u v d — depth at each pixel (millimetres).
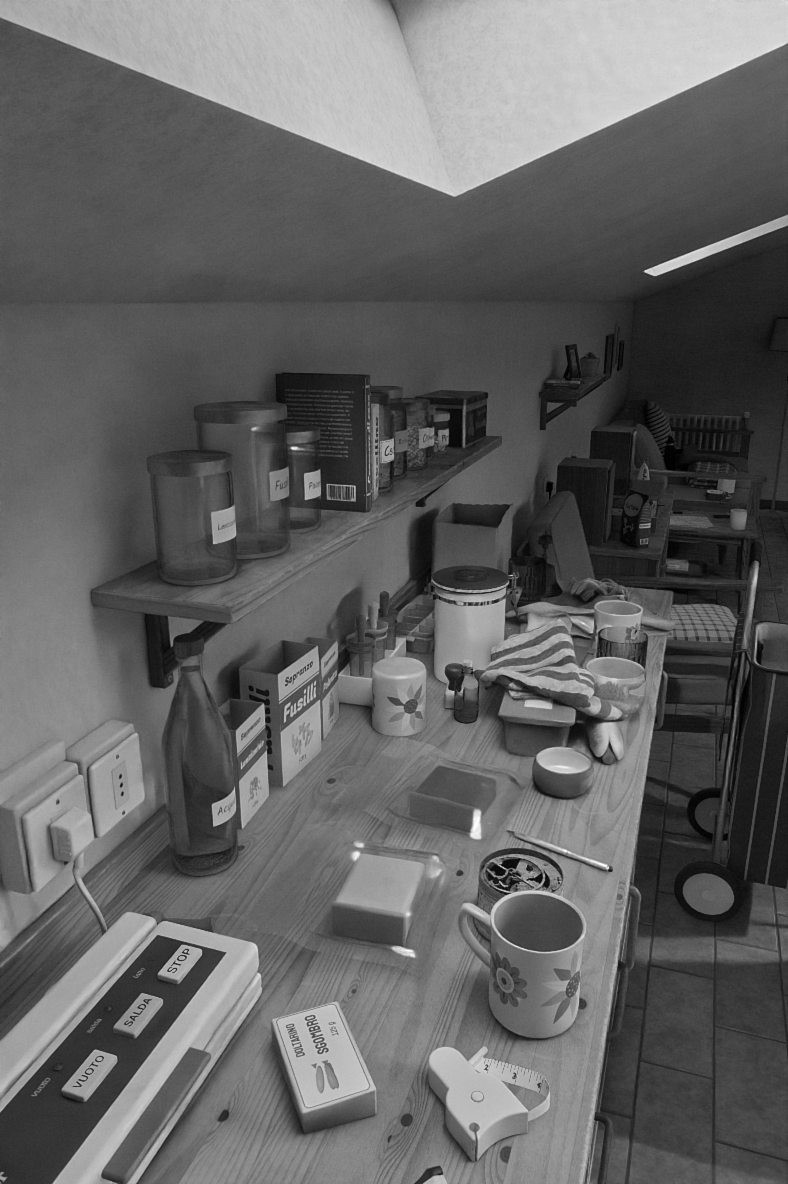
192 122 544
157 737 1087
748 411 6671
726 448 6699
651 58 905
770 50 870
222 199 715
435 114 988
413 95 952
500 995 815
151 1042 726
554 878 950
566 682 1321
